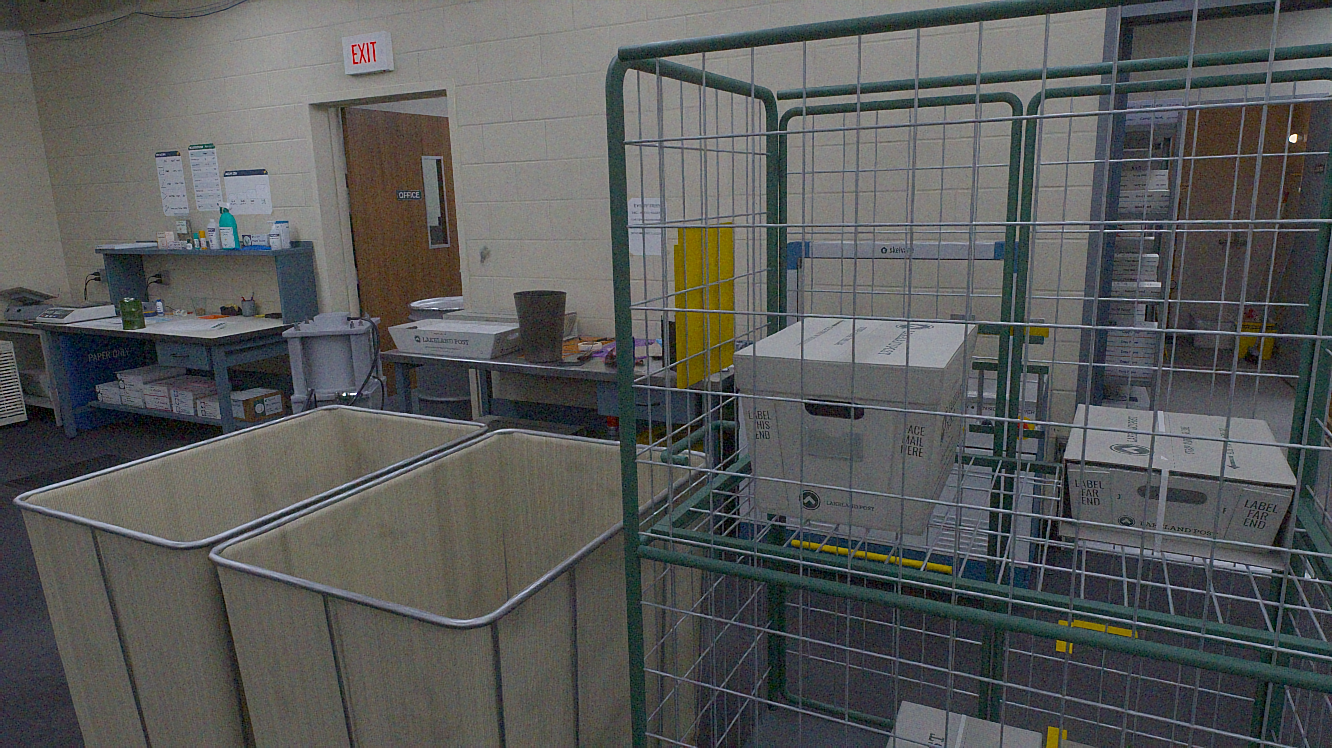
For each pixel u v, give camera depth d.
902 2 3.364
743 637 2.889
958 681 2.598
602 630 1.618
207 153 5.465
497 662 1.293
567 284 4.379
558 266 4.382
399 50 4.575
